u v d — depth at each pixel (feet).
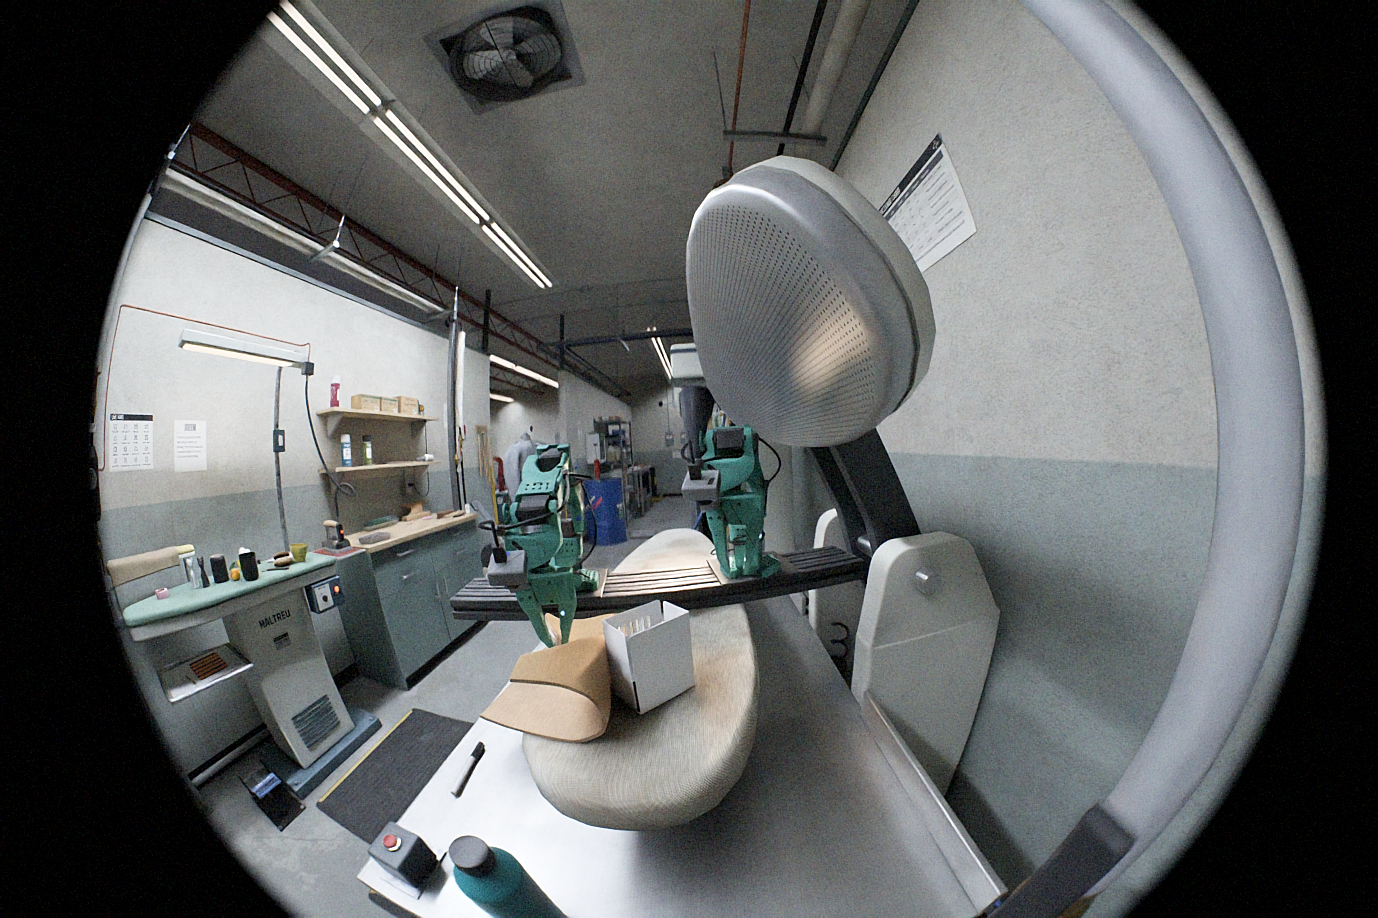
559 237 9.052
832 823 1.016
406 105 2.963
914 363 0.797
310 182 3.174
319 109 1.759
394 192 5.008
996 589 2.034
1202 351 0.486
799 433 1.857
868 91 2.476
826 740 1.580
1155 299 0.696
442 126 3.872
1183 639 0.502
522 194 6.761
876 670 1.799
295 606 2.614
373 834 1.397
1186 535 0.616
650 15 2.752
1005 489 2.000
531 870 0.731
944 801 0.831
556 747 0.874
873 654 1.797
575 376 16.703
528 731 0.913
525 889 0.433
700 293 1.611
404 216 5.970
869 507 2.086
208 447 1.864
